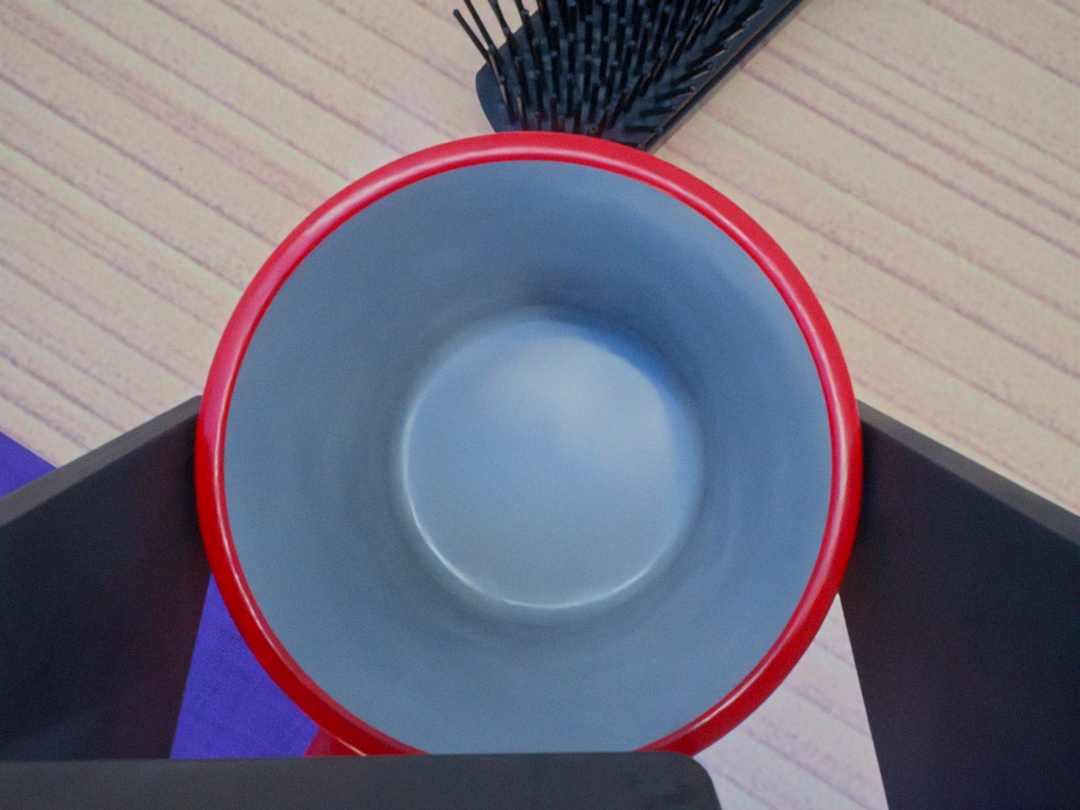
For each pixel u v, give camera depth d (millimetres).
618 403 188
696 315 137
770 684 95
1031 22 192
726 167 193
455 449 188
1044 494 187
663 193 99
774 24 183
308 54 198
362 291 123
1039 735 66
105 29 200
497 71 163
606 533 186
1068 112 191
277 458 116
